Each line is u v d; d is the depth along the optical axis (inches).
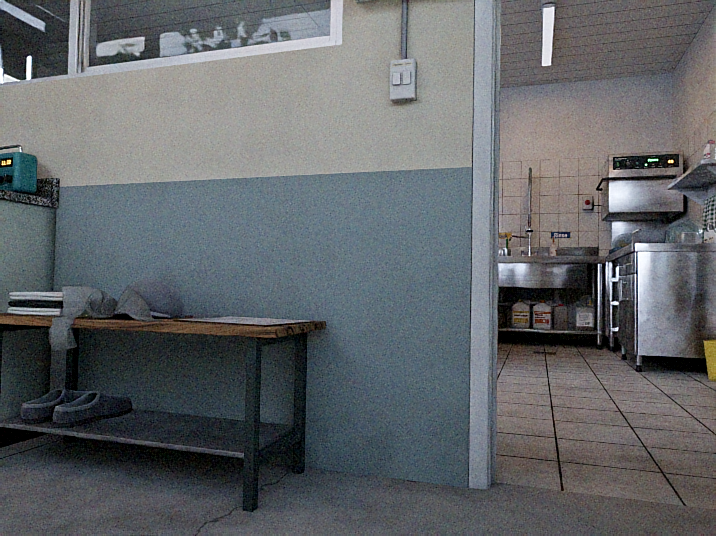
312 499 56.64
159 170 74.81
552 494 59.29
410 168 64.04
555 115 240.82
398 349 63.73
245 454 53.57
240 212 70.74
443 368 62.05
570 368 155.76
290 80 69.21
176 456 69.87
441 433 61.87
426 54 63.93
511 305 240.26
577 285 210.96
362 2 66.52
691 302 146.98
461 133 62.36
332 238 66.72
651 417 96.67
